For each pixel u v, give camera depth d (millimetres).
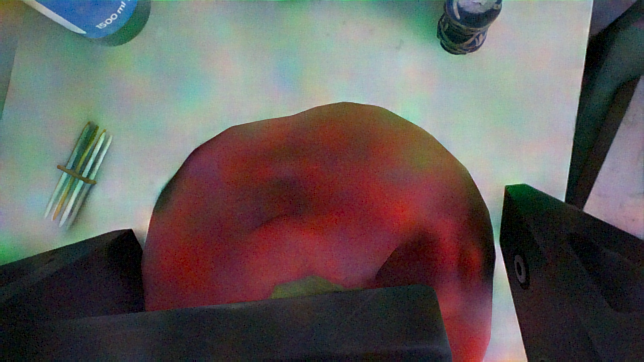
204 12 510
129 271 102
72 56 526
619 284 82
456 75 470
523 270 92
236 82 499
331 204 86
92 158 499
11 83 533
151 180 502
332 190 87
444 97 470
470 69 469
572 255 81
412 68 477
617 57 1101
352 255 88
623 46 1101
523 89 461
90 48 524
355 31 487
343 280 94
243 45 501
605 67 1102
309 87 489
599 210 984
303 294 96
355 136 94
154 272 92
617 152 989
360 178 87
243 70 499
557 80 458
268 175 90
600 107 1097
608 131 1039
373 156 90
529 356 96
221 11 508
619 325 69
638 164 982
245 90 497
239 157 96
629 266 79
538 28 464
